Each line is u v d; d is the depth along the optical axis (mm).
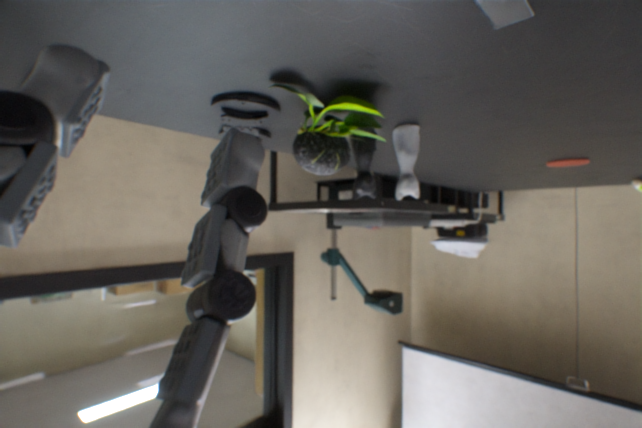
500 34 267
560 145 647
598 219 1983
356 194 513
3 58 312
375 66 323
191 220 1351
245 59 311
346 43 282
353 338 2157
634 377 1871
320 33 267
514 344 2262
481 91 383
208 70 334
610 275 1944
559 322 2101
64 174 1045
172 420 74
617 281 1924
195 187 1364
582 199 2033
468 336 2459
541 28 258
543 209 2164
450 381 2137
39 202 78
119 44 286
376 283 2360
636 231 1874
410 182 516
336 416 2027
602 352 1963
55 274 1019
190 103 428
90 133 1097
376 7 234
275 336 1744
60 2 231
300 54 301
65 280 1037
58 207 1034
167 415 73
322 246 1938
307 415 1842
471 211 1753
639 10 235
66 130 80
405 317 2673
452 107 437
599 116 470
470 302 2453
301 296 1810
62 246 1041
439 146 662
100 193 1117
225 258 89
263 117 457
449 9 236
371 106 401
